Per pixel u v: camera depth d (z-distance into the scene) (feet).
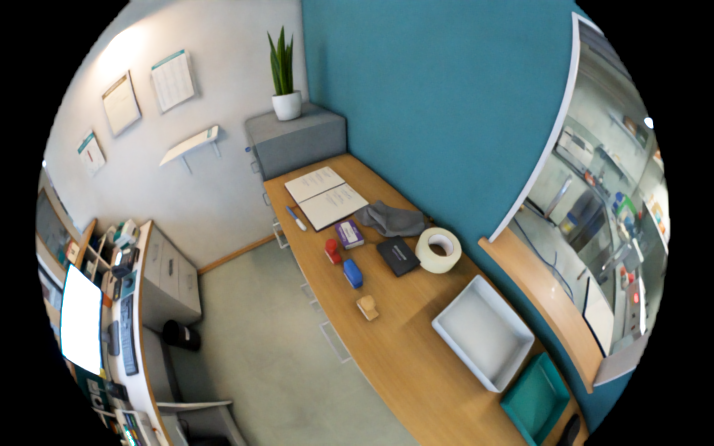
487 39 0.629
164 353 2.741
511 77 0.683
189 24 1.028
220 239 4.524
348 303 1.503
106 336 0.880
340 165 2.807
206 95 2.265
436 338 1.274
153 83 1.374
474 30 0.649
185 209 3.389
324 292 1.566
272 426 2.341
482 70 0.828
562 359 0.755
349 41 1.686
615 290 0.937
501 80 0.759
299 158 2.732
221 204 3.947
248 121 2.985
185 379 2.603
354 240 1.833
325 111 2.951
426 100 1.401
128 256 2.041
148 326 2.660
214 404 2.002
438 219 1.980
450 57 0.960
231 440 1.664
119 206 2.061
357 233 1.887
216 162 3.265
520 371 0.923
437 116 1.400
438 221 1.992
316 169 2.752
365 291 1.569
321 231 1.993
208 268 4.791
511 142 0.946
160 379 1.986
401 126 1.836
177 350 3.076
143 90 1.300
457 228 1.777
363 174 2.644
